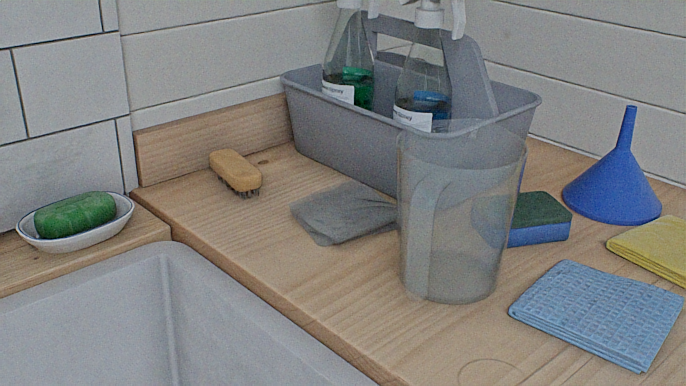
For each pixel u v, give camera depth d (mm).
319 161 934
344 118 855
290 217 799
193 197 839
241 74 929
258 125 950
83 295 713
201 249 761
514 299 663
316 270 701
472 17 1062
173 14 830
